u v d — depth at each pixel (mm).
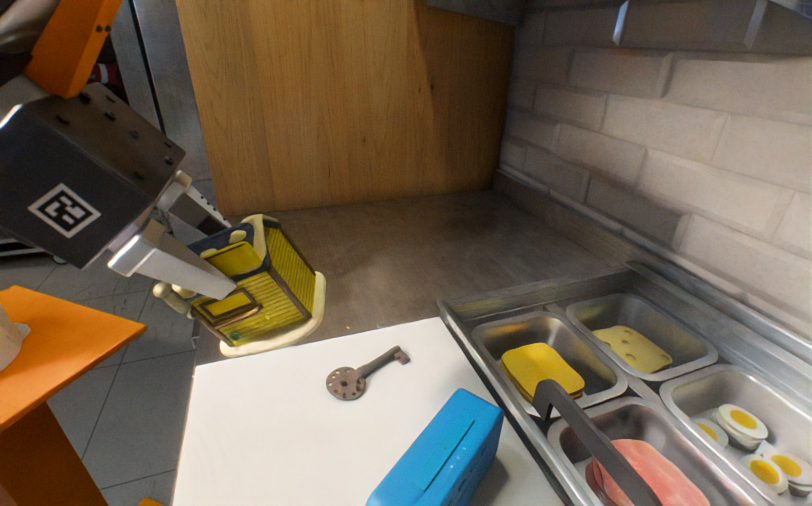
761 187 507
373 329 563
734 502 372
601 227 759
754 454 468
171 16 724
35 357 572
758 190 510
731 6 508
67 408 1456
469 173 1079
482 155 1068
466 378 459
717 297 561
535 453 380
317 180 941
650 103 641
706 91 554
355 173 966
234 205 898
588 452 458
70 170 191
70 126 194
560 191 880
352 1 800
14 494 597
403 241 812
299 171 916
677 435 425
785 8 413
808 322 480
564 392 356
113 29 706
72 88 210
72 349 590
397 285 666
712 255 578
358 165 960
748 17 492
